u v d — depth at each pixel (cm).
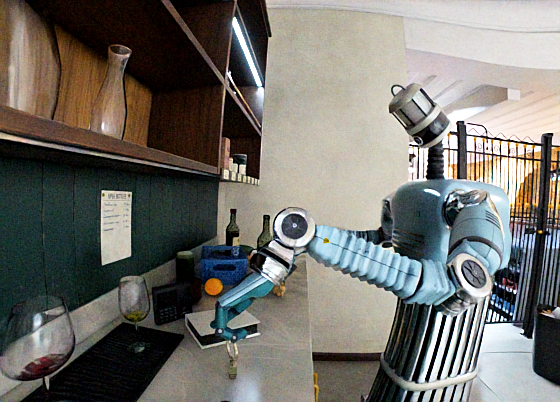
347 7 181.1
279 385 48.7
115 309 67.8
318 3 182.8
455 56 178.2
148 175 88.5
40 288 43.1
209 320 68.1
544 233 196.6
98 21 42.6
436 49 179.1
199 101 84.2
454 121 320.1
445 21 175.6
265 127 190.8
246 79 157.8
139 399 39.1
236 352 47.5
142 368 47.3
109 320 64.3
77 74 49.6
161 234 100.4
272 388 47.6
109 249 67.5
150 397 40.1
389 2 176.9
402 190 85.3
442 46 178.5
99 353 48.8
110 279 67.4
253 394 45.3
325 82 186.6
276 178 191.4
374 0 177.6
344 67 185.2
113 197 69.1
